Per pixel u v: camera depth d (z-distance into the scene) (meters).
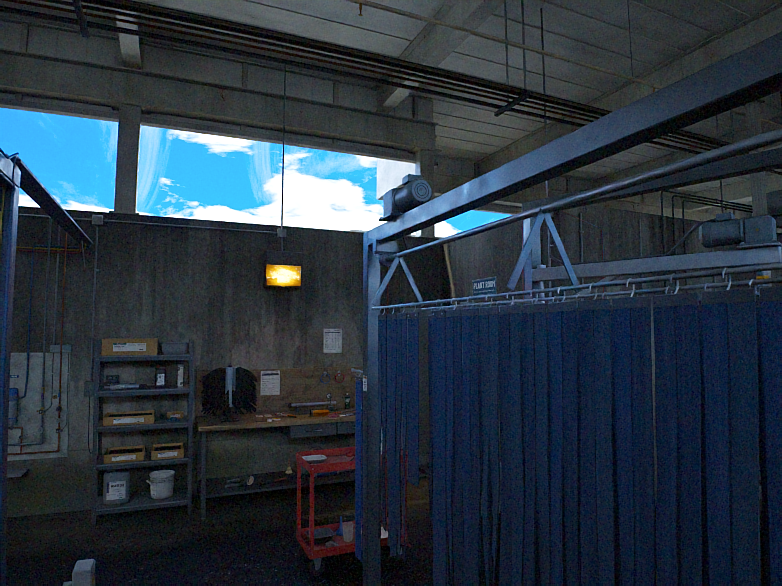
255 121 6.083
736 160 3.019
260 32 3.584
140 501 4.975
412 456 2.458
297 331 6.100
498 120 8.054
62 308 5.064
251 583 3.650
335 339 6.283
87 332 5.190
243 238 5.909
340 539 4.079
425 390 6.409
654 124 1.396
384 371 2.801
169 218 5.590
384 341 2.810
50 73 5.288
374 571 3.293
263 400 5.846
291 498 5.558
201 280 5.689
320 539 3.993
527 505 1.664
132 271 5.403
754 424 1.014
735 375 1.057
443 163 9.836
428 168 7.033
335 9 5.208
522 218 1.983
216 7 5.142
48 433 4.974
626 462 1.311
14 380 4.884
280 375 5.945
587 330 1.453
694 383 1.144
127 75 5.606
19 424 4.876
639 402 1.277
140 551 4.145
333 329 6.281
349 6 5.159
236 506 5.282
